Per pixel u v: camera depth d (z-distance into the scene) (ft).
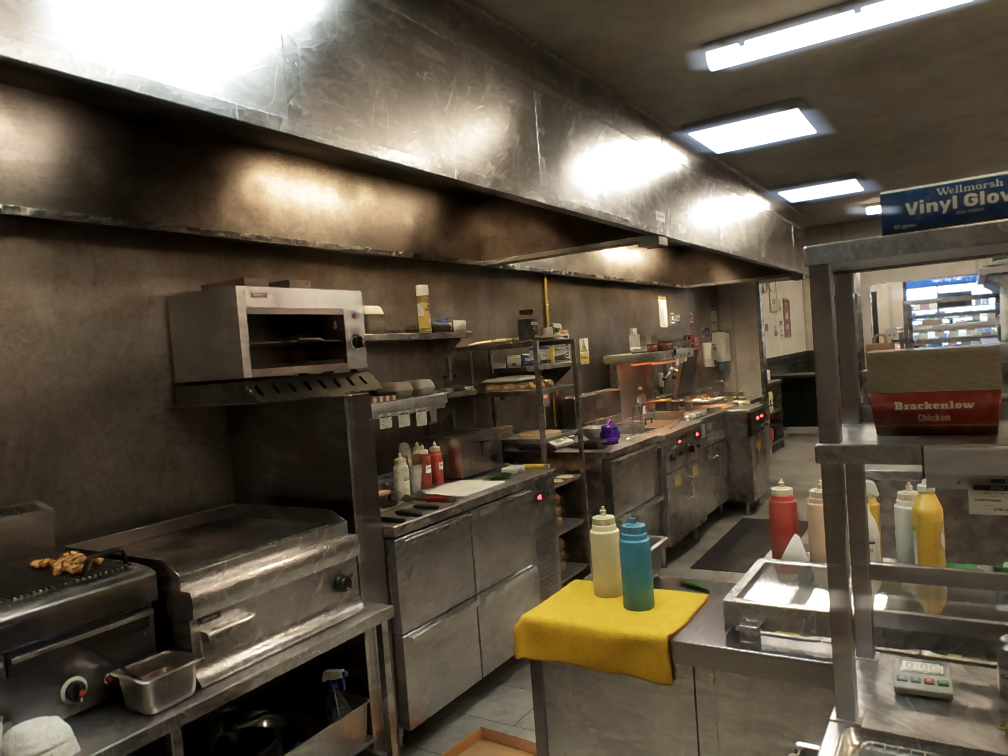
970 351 3.554
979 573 4.081
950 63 10.870
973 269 24.320
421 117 7.005
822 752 3.466
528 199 8.693
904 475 9.989
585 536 13.974
